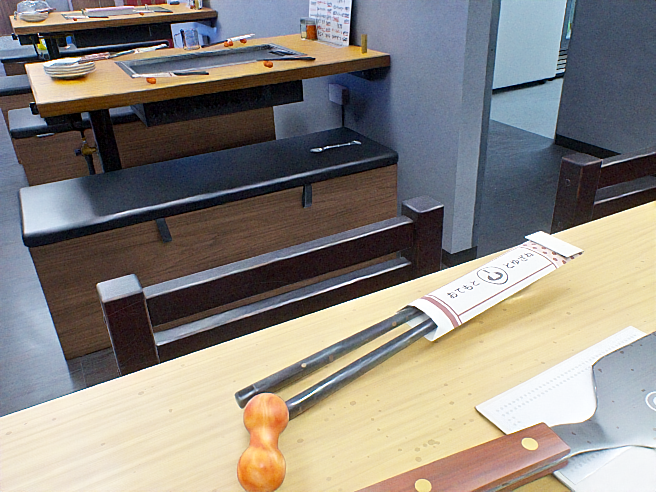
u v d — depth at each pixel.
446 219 2.034
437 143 1.969
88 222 1.577
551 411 0.287
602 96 2.893
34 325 1.892
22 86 3.185
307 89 2.796
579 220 0.770
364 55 2.078
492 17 1.729
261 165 1.896
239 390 0.305
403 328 0.359
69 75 1.879
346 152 1.976
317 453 0.275
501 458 0.248
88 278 1.645
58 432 0.295
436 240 0.656
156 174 1.864
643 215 0.482
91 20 3.445
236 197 1.747
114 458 0.278
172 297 0.535
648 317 0.358
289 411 0.289
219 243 1.793
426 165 2.060
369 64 2.056
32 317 1.934
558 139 3.202
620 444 0.267
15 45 7.049
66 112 1.669
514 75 4.260
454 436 0.280
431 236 0.650
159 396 0.315
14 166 3.309
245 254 1.853
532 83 4.514
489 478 0.240
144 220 1.643
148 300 0.525
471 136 1.882
